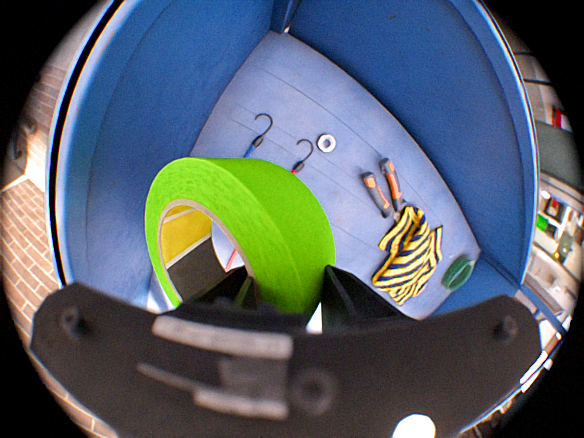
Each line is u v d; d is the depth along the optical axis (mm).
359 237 411
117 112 68
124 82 58
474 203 346
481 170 222
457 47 80
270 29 204
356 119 297
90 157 59
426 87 172
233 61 189
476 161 217
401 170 354
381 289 466
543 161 739
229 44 141
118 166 98
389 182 348
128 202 139
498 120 111
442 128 228
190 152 276
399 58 156
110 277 142
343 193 358
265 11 136
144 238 231
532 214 144
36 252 353
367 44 166
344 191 357
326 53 240
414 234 428
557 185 626
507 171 158
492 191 234
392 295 514
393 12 91
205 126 266
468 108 142
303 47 229
